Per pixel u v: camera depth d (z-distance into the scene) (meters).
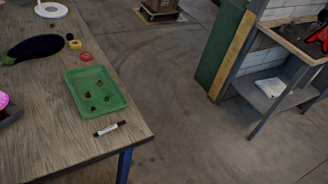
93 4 3.349
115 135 0.913
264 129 2.237
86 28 1.412
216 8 4.166
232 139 2.069
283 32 1.706
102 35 2.830
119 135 0.917
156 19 3.407
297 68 2.272
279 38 1.625
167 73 2.554
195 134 2.025
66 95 1.008
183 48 2.987
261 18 1.766
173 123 2.064
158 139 1.911
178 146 1.901
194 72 2.667
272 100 2.063
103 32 2.881
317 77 2.338
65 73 1.053
